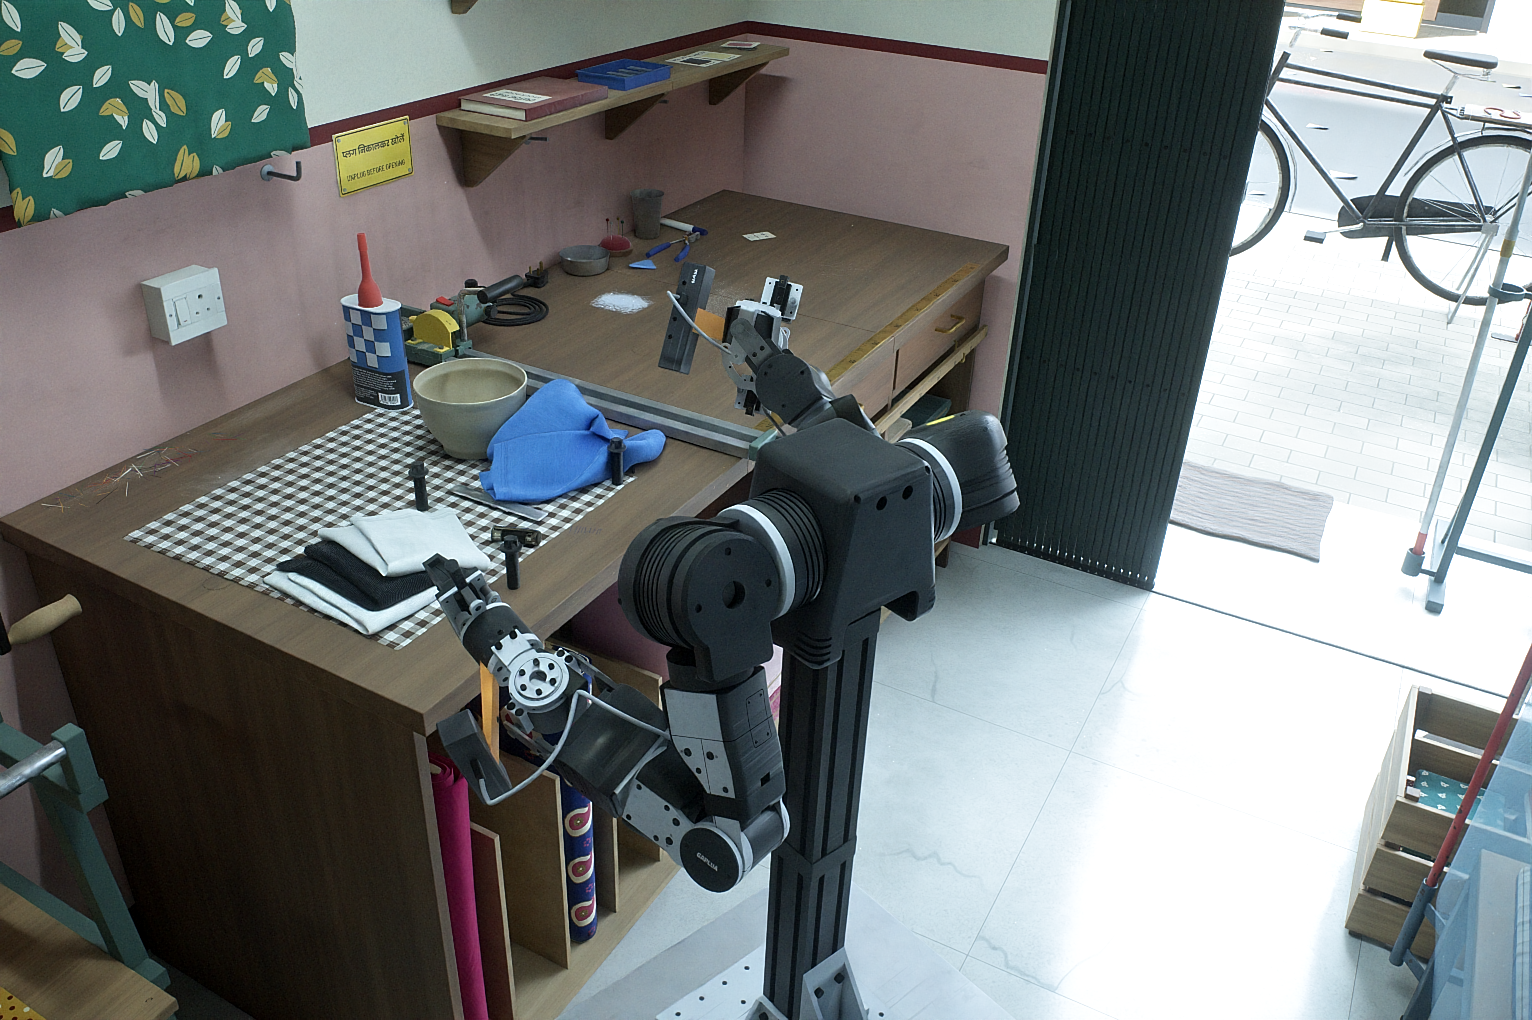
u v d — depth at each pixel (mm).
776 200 2995
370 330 1852
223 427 1846
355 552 1495
